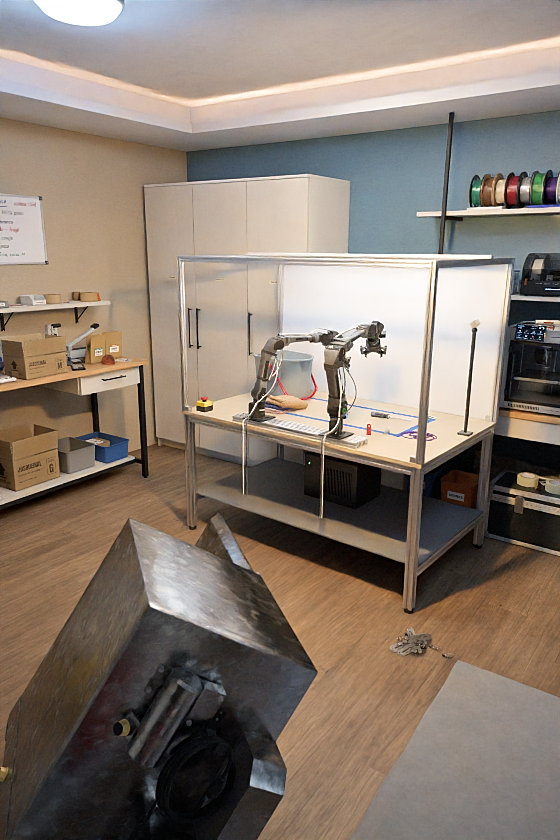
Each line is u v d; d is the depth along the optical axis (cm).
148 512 409.1
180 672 146.0
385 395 386.2
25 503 422.7
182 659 149.1
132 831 148.3
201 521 396.1
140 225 500.6
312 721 231.1
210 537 249.6
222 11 272.2
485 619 294.8
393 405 380.6
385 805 197.1
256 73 367.0
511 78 320.7
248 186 434.0
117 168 474.8
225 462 504.3
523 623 292.2
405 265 262.5
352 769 210.6
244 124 416.2
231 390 481.9
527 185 362.5
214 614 159.1
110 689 145.2
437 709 237.1
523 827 190.9
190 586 167.0
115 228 481.5
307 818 193.0
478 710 237.0
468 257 305.2
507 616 297.5
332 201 433.9
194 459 374.3
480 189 374.1
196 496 381.1
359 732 226.2
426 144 413.4
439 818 193.1
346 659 265.3
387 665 261.8
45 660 191.0
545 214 376.7
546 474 393.4
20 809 150.1
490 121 388.7
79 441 456.2
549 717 234.3
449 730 227.2
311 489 373.6
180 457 515.6
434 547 312.9
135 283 505.5
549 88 317.6
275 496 374.8
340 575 332.3
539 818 194.0
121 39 310.6
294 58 337.7
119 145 473.2
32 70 359.5
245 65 351.2
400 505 363.2
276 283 437.3
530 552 359.7
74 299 455.8
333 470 360.7
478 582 327.0
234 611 168.2
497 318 335.2
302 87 398.1
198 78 379.1
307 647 272.9
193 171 528.2
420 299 359.6
